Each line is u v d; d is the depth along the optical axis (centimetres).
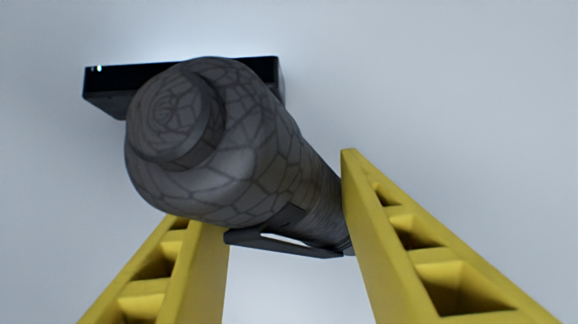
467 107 39.4
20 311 39.4
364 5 43.0
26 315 39.3
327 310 36.6
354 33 42.4
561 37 40.0
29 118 44.0
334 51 42.2
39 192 42.0
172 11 45.2
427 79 40.5
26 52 46.0
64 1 47.0
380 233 6.4
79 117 43.5
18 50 46.1
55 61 45.3
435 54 41.0
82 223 40.8
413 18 42.1
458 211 37.4
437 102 39.9
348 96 40.9
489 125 38.8
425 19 41.9
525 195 37.1
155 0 45.8
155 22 45.1
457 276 5.8
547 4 41.0
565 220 36.3
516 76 39.6
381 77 41.0
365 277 8.0
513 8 41.2
